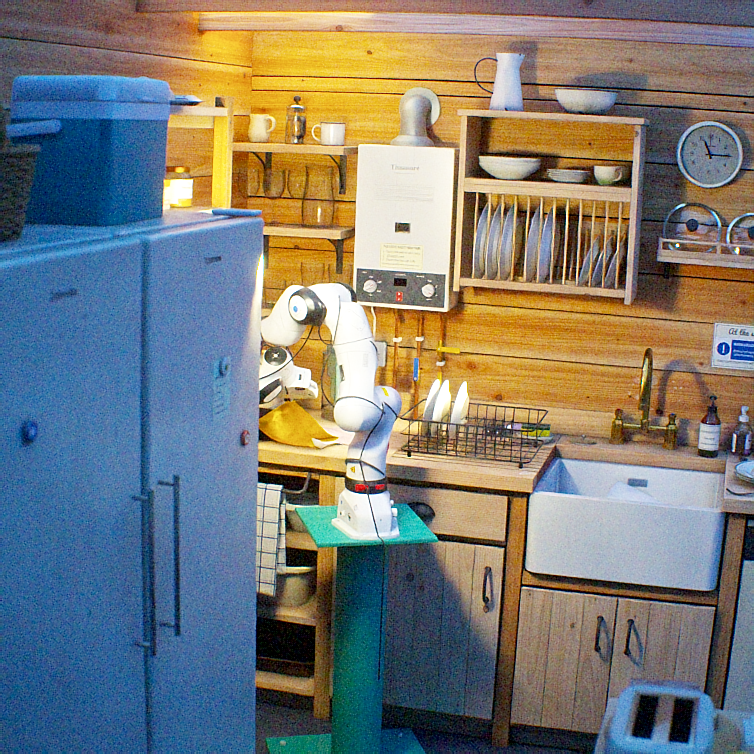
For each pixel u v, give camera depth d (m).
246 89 4.433
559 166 4.232
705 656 3.722
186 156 4.014
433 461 3.946
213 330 2.685
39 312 1.989
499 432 4.270
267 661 4.232
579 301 4.285
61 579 2.121
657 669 3.769
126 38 3.532
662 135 4.123
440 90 4.301
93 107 2.443
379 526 3.513
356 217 4.274
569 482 4.186
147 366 2.401
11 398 1.927
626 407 4.297
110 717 2.331
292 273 4.547
